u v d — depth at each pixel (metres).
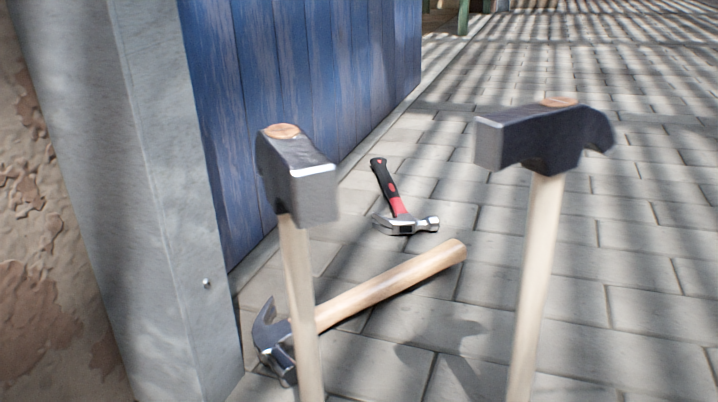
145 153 0.387
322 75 0.997
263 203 0.831
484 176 1.050
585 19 3.250
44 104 0.400
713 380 0.539
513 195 0.961
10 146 0.385
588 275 0.717
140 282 0.454
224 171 0.715
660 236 0.802
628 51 2.209
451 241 0.728
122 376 0.524
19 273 0.403
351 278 0.739
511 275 0.724
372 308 0.682
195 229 0.457
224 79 0.690
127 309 0.479
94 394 0.491
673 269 0.730
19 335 0.409
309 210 0.247
